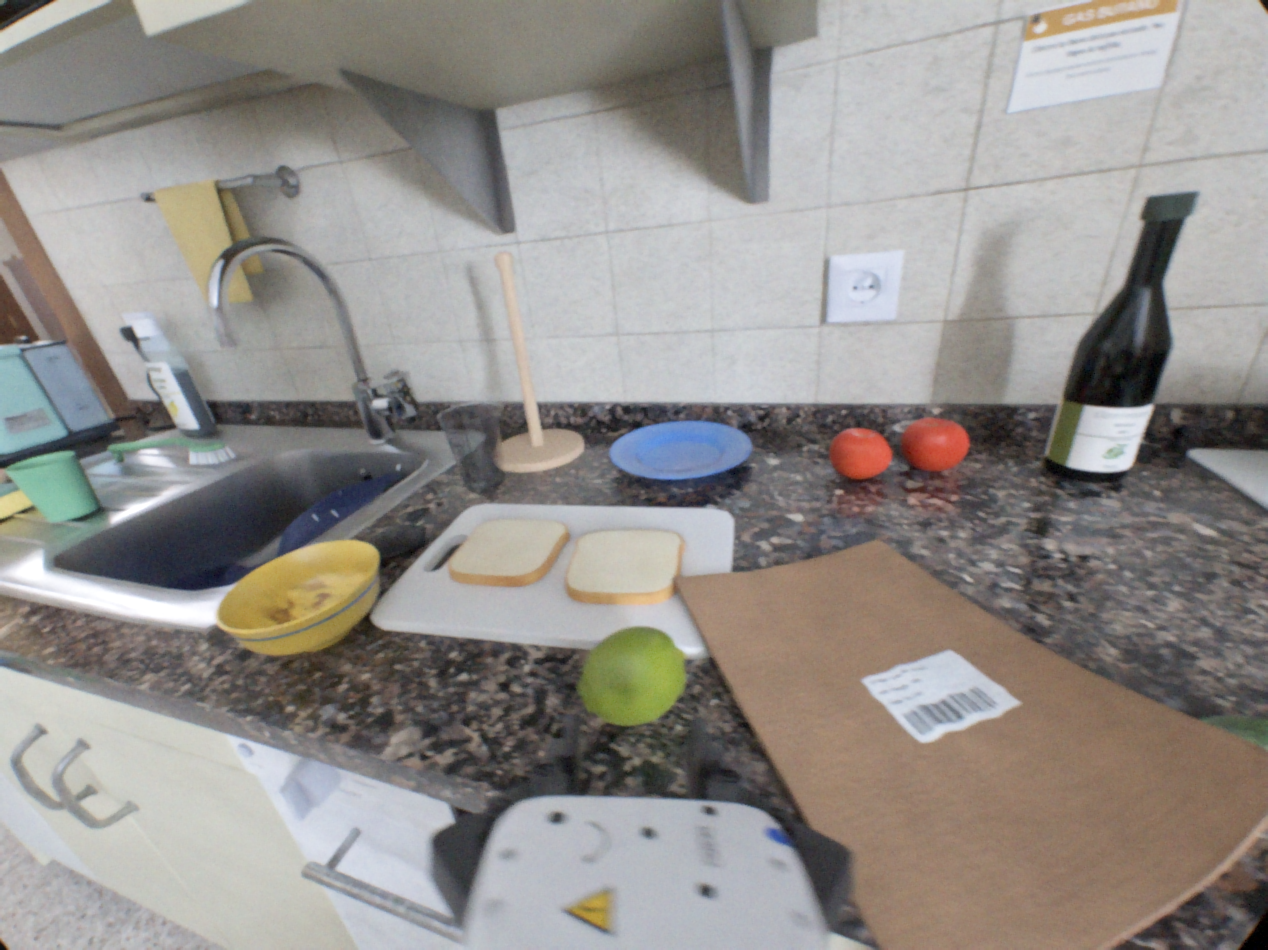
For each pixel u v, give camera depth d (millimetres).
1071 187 574
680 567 467
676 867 150
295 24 416
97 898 1131
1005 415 672
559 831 165
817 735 315
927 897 241
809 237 673
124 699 446
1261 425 597
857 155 620
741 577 453
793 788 288
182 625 490
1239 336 584
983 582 433
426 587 489
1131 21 509
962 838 262
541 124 719
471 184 715
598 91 680
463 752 338
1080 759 287
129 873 928
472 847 179
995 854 255
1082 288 607
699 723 249
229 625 414
